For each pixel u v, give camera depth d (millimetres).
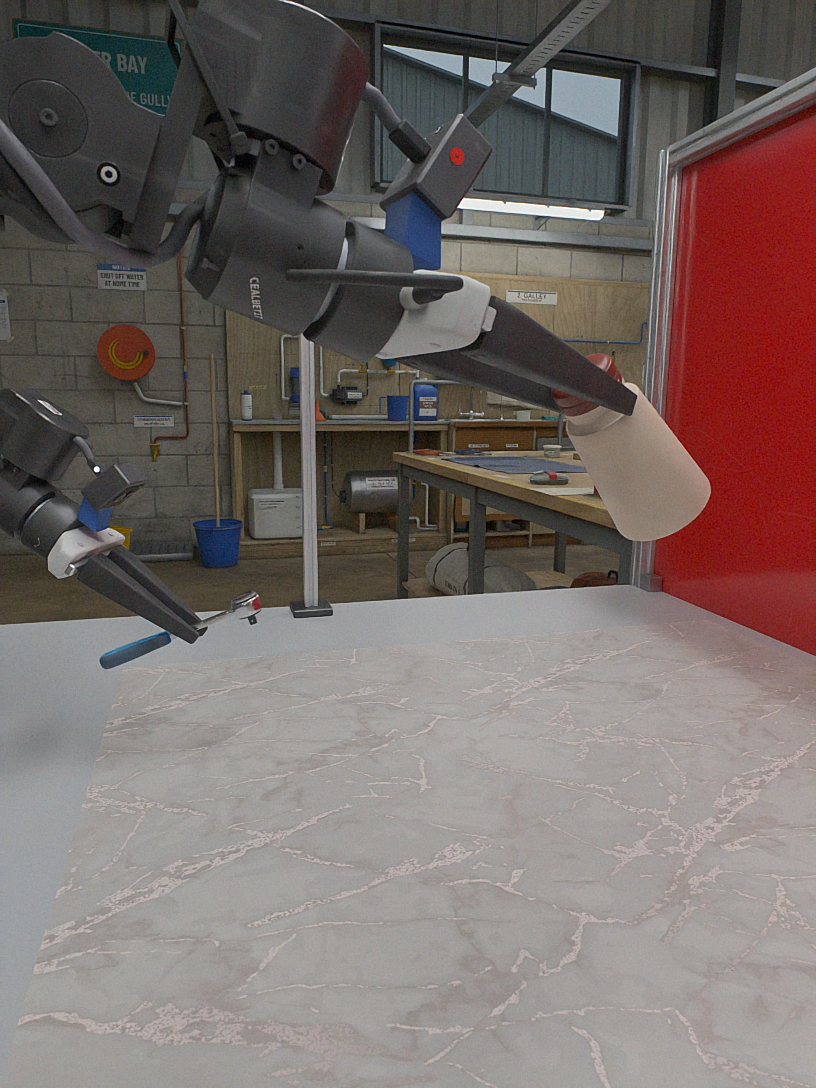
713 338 1128
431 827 565
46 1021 383
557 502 1858
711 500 1149
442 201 335
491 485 2269
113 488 638
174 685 841
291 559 4831
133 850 532
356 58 300
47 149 256
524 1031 380
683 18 5668
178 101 279
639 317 5768
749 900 482
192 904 475
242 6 281
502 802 601
